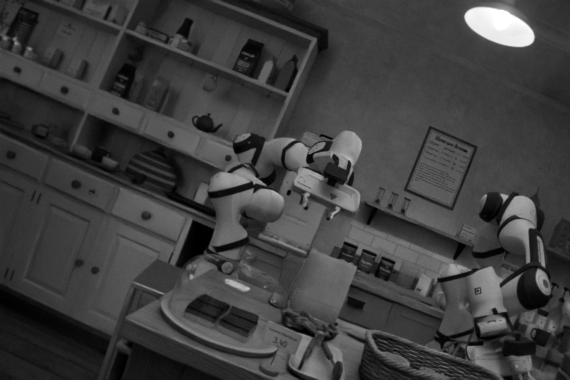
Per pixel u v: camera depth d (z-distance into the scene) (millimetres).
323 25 3075
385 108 3107
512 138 3182
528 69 3196
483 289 1236
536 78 3201
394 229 3108
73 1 2726
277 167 3044
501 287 1291
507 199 1528
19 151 2446
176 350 777
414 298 2615
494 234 1693
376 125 3102
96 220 2502
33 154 2454
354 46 3092
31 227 2465
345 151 1534
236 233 1549
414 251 3115
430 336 2565
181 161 2970
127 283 2517
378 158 3101
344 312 2518
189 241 2700
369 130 3097
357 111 3091
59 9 2759
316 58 3070
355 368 1031
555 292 3204
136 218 2508
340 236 3077
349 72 3088
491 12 2105
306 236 2703
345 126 3084
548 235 3201
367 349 971
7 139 2440
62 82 2640
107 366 1343
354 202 1473
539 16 3083
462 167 3142
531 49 3200
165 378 804
